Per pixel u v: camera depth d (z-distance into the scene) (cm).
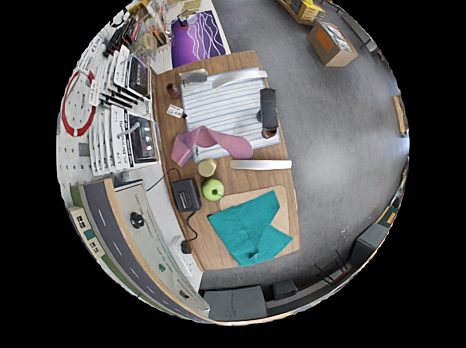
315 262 135.0
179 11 72.7
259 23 144.8
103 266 7.1
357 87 142.9
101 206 9.3
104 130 18.4
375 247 61.8
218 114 57.4
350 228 136.6
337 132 140.5
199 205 52.3
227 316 65.0
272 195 56.4
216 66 58.5
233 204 56.3
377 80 144.7
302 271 134.5
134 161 21.2
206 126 57.2
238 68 58.5
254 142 57.1
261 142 57.1
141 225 19.0
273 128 45.8
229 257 55.9
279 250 55.9
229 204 56.3
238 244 55.5
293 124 140.4
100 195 9.4
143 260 10.1
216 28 71.6
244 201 56.4
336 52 108.7
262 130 55.8
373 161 139.7
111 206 9.5
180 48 71.1
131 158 20.7
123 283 8.6
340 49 99.3
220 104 57.5
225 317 62.3
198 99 57.6
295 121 140.6
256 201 56.3
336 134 140.4
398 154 140.5
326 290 84.5
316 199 138.1
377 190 138.3
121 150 18.4
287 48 143.5
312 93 141.7
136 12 21.0
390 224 70.0
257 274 134.7
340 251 135.2
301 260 135.4
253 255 53.5
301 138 140.0
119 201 17.3
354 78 143.3
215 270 134.8
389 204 131.1
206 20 71.9
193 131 53.3
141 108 46.8
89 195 9.3
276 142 57.2
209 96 57.6
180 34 71.5
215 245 56.1
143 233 20.1
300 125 140.5
